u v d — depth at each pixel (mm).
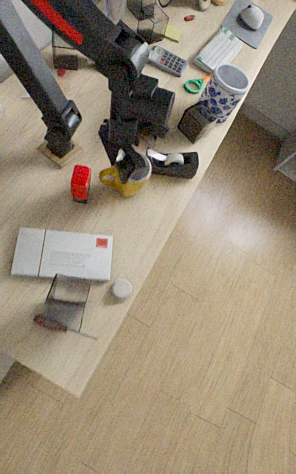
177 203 723
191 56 942
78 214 650
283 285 1559
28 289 571
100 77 807
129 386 1207
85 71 803
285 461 1254
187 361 1299
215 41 965
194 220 1562
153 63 868
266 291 1520
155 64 869
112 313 594
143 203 699
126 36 376
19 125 692
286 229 1696
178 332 1335
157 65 870
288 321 1491
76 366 545
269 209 1716
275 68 1572
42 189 649
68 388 528
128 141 512
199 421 1220
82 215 651
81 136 722
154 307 1347
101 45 360
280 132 1912
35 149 679
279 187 1799
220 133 842
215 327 1385
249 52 1038
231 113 815
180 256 1469
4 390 1089
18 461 1033
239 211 1655
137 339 1281
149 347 1281
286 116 1791
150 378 1238
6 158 654
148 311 1334
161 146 772
